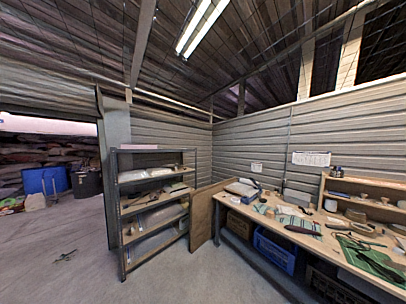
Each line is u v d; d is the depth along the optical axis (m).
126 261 1.004
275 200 1.125
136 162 1.292
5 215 1.793
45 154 2.665
